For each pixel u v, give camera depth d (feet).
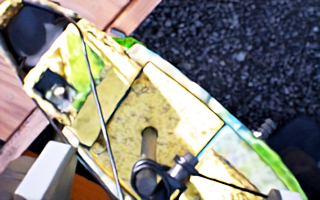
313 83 5.264
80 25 0.614
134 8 1.538
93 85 0.514
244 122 5.410
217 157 0.589
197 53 4.912
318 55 5.075
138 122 0.635
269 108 5.356
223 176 0.578
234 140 0.624
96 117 0.600
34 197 0.409
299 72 5.168
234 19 4.776
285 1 4.758
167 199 0.429
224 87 5.160
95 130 0.601
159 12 4.666
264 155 0.612
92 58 0.547
